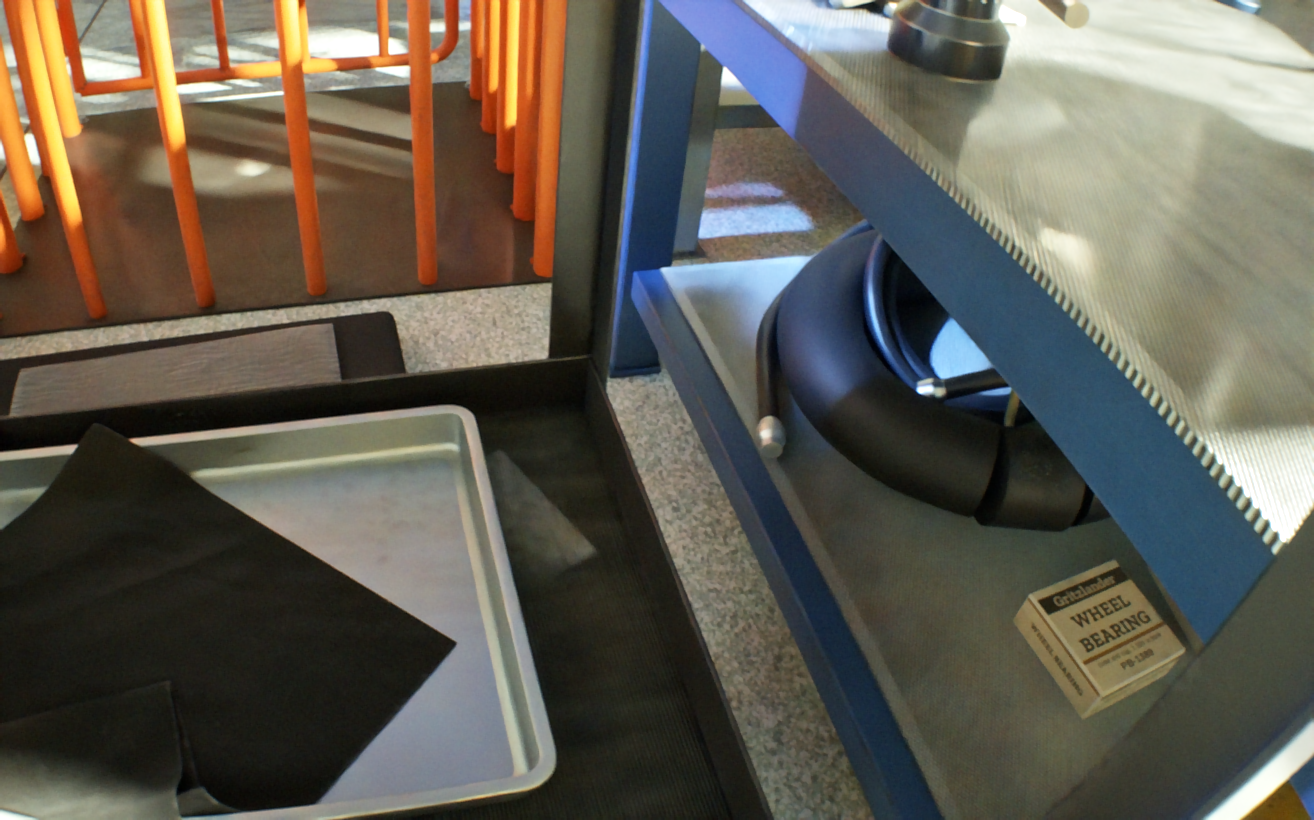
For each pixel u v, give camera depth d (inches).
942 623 22.38
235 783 14.80
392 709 16.24
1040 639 21.36
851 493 25.87
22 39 30.19
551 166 38.83
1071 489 23.06
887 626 22.30
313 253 39.08
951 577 23.56
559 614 18.31
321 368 34.68
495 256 43.55
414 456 21.31
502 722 16.23
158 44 31.82
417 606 18.13
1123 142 16.36
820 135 18.67
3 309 38.68
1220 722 5.21
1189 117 18.09
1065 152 15.62
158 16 31.22
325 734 15.73
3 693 15.54
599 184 19.40
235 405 20.72
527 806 15.09
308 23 68.59
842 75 17.49
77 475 19.52
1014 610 22.69
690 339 31.33
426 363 37.64
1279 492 8.96
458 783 15.24
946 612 22.65
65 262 41.75
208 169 49.22
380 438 21.02
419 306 40.62
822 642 22.09
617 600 18.64
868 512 25.32
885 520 25.11
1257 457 9.42
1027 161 15.13
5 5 41.87
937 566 23.85
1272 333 11.52
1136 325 11.40
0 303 39.02
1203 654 5.42
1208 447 9.54
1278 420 9.97
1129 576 23.56
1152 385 10.41
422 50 34.55
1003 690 20.78
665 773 15.68
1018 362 13.34
